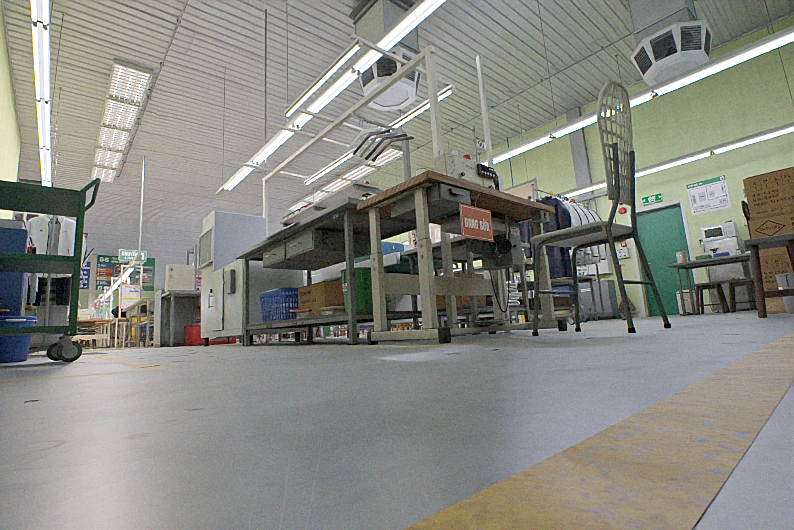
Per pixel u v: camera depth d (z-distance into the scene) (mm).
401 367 737
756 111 6685
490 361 746
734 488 150
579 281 7266
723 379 385
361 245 2824
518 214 2433
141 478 205
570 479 172
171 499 176
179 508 166
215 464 224
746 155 6765
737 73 6910
